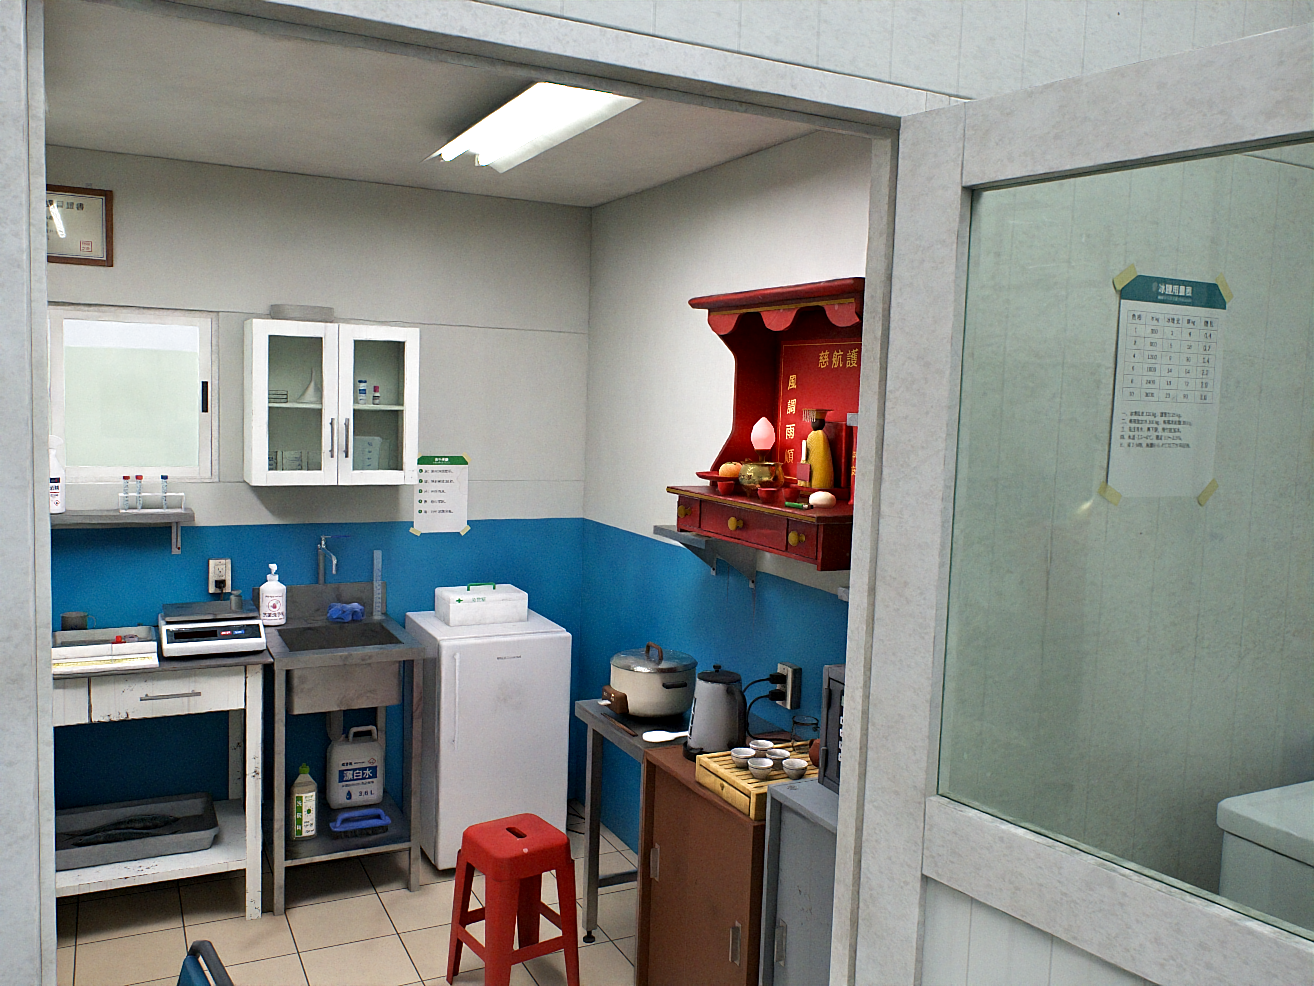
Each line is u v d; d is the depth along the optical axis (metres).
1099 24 1.376
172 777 3.879
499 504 4.332
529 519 4.395
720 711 2.836
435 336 4.154
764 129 2.992
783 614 3.167
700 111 2.825
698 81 1.137
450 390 4.200
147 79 2.702
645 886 2.967
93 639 3.523
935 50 1.265
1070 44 1.357
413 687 3.640
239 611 3.546
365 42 1.025
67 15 2.238
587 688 4.476
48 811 0.965
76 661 3.248
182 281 3.744
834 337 2.905
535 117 2.786
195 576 3.851
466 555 4.290
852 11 1.209
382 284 4.047
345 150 3.452
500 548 4.351
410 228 4.074
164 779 3.868
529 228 4.281
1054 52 1.347
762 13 1.159
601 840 4.186
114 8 0.936
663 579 3.853
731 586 3.431
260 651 3.493
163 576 3.804
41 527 0.942
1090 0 1.365
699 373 3.606
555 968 3.249
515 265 4.269
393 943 3.361
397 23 0.992
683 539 3.284
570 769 4.582
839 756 2.350
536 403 4.362
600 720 3.204
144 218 3.673
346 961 3.247
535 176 3.768
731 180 3.411
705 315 3.566
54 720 3.163
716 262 3.499
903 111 1.253
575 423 4.445
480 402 4.258
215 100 2.884
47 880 0.970
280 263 3.880
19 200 0.873
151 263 3.696
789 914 2.401
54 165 3.542
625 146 3.259
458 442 4.233
